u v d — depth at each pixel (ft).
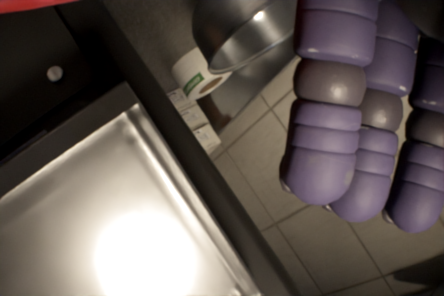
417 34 0.355
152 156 0.536
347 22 0.302
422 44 0.383
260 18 1.915
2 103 0.662
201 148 0.712
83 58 0.670
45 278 0.536
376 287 2.454
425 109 0.377
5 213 0.513
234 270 0.584
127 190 0.538
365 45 0.309
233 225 0.695
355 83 0.315
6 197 0.510
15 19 0.675
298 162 0.330
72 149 0.516
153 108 0.710
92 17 0.723
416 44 0.356
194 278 0.575
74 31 0.720
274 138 2.540
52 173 0.516
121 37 0.723
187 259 0.568
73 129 0.517
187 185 0.551
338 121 0.317
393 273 2.327
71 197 0.526
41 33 0.673
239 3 1.455
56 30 0.674
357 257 2.468
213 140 2.569
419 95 0.377
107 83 0.712
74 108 0.674
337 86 0.313
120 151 0.528
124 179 0.534
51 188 0.519
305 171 0.327
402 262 2.250
